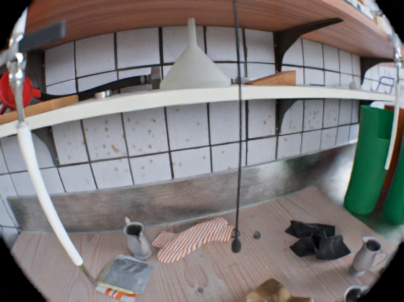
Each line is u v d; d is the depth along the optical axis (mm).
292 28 462
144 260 465
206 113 578
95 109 266
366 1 627
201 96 307
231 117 603
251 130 635
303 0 258
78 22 288
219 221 611
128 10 304
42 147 460
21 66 137
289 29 478
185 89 315
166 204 611
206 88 307
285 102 596
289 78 391
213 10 363
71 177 515
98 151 521
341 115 751
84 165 518
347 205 580
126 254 481
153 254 490
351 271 316
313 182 786
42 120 241
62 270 369
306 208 632
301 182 758
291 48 590
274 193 727
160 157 579
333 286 301
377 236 392
